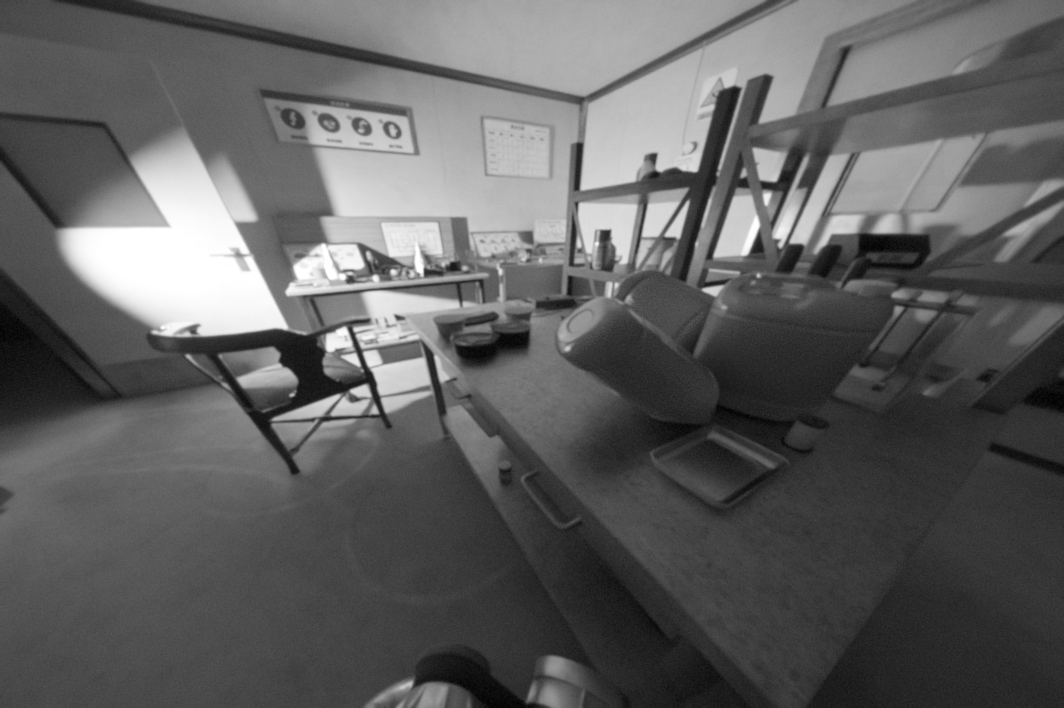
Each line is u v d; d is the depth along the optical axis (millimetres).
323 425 1573
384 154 2113
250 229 1985
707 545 291
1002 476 1185
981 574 858
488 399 549
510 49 1816
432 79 2035
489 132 2337
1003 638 725
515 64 1982
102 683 678
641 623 632
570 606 663
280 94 1755
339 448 1404
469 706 321
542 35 1690
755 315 412
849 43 1315
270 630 764
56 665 708
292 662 706
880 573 265
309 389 1173
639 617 642
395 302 2650
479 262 2472
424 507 1096
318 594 838
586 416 494
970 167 1204
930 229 1325
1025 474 1192
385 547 960
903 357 479
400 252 2413
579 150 1079
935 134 647
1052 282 437
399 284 1942
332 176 2043
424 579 870
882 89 1319
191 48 1546
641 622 634
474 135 2306
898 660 692
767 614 239
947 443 419
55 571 908
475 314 1081
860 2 1264
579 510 353
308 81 1784
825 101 1467
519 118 2390
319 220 2081
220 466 1307
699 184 767
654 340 385
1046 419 1191
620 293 692
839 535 298
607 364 380
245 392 1029
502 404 532
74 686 675
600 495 348
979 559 896
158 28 1476
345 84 1860
